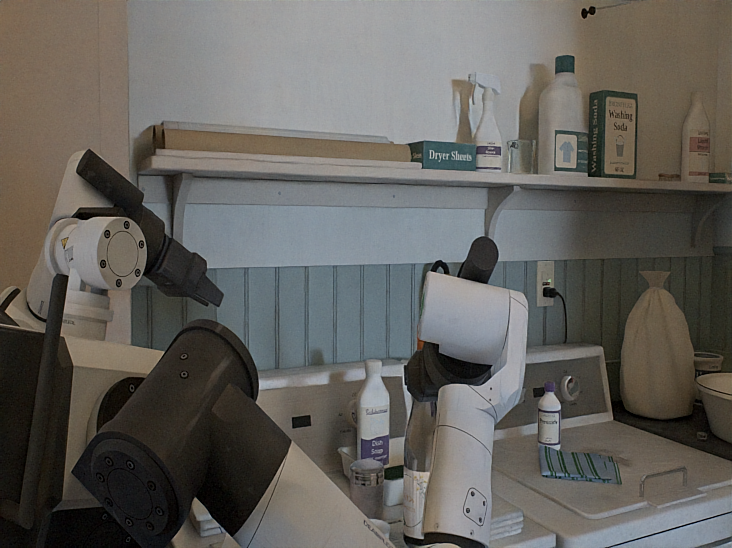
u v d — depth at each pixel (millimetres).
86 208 845
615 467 1666
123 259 772
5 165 1324
